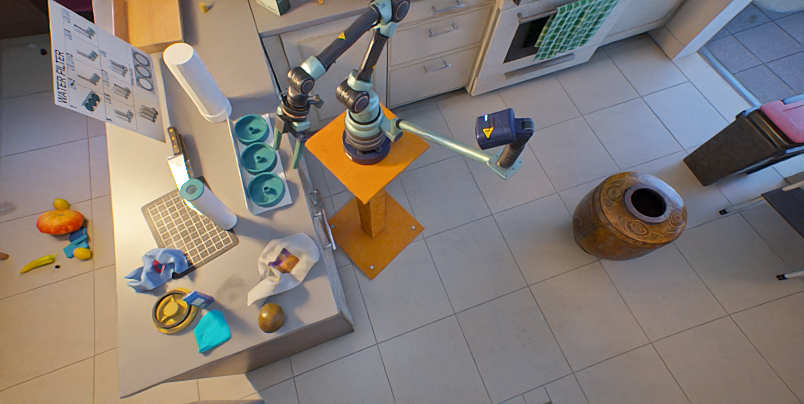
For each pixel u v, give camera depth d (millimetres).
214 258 1166
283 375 1846
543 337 1931
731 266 2099
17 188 2243
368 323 1947
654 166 2347
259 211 1228
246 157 1301
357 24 846
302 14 1603
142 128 1256
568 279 2054
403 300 1997
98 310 1968
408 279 2043
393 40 1878
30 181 2262
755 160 1985
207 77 1219
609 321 1969
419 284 2032
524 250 2118
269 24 1577
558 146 2402
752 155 1990
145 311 1101
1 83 2543
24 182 2259
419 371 1858
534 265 2083
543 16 1936
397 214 2185
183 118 1379
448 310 1978
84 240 2095
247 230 1204
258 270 1152
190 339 1071
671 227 1695
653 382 1860
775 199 1986
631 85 2608
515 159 768
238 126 1341
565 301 2006
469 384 1838
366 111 1078
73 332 1927
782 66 2660
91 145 2368
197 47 1519
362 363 1870
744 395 1852
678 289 2042
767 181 2310
